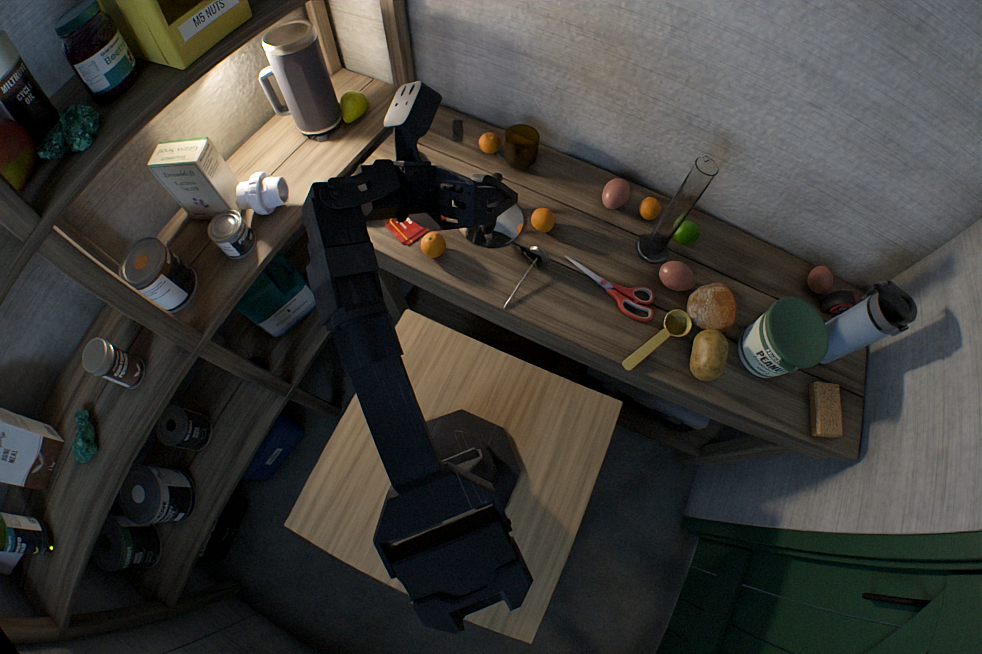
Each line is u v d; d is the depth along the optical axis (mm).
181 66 418
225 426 906
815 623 609
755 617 785
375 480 644
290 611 978
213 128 770
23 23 278
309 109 814
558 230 869
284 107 843
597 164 987
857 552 573
